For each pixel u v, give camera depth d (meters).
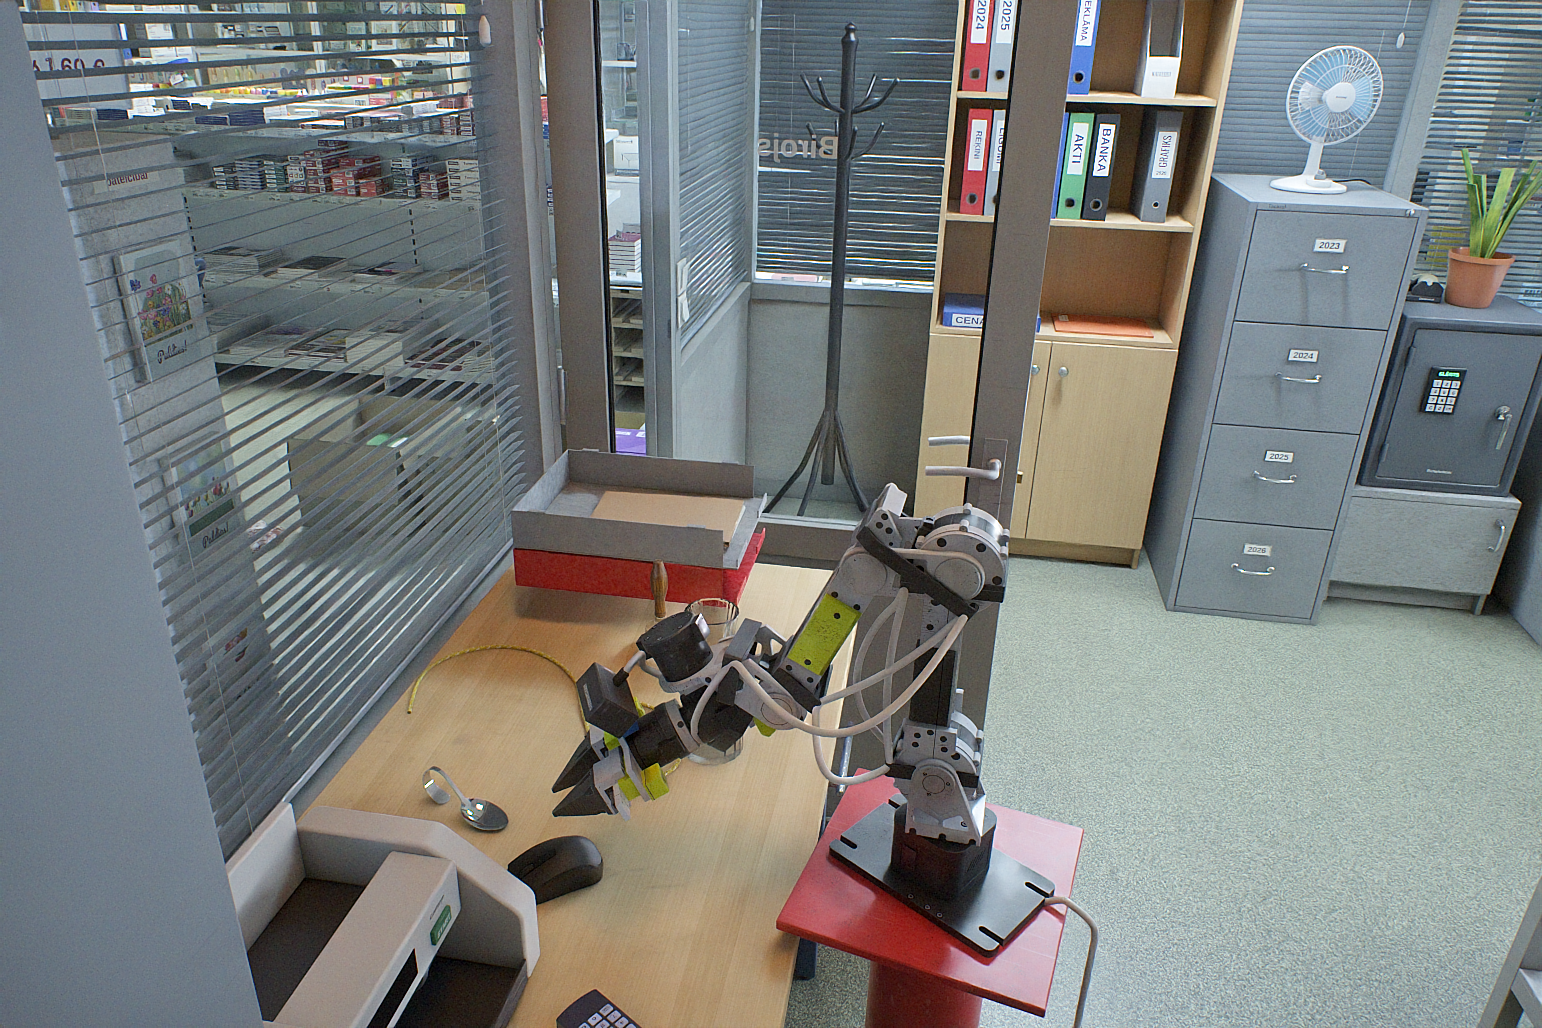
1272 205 3.026
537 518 1.599
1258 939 2.306
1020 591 3.685
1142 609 3.591
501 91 1.745
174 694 0.357
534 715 1.462
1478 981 2.217
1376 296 3.078
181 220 1.504
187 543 1.073
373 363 5.358
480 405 5.278
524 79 1.760
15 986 0.302
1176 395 3.721
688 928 1.128
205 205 1.081
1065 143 3.387
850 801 1.262
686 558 1.584
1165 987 2.186
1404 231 2.997
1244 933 2.320
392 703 1.548
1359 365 3.162
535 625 1.675
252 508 4.150
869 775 1.061
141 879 0.349
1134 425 3.621
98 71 0.928
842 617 1.022
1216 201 3.412
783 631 1.675
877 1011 1.208
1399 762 2.873
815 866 1.164
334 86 5.347
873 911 1.107
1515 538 3.633
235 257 5.478
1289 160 3.571
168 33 9.815
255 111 5.096
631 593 1.625
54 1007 0.317
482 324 5.644
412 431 4.343
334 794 1.307
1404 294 3.063
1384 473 3.478
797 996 2.146
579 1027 0.990
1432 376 3.323
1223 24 3.223
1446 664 3.322
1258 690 3.169
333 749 1.386
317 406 5.213
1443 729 3.013
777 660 1.096
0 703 0.289
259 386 5.464
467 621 1.681
